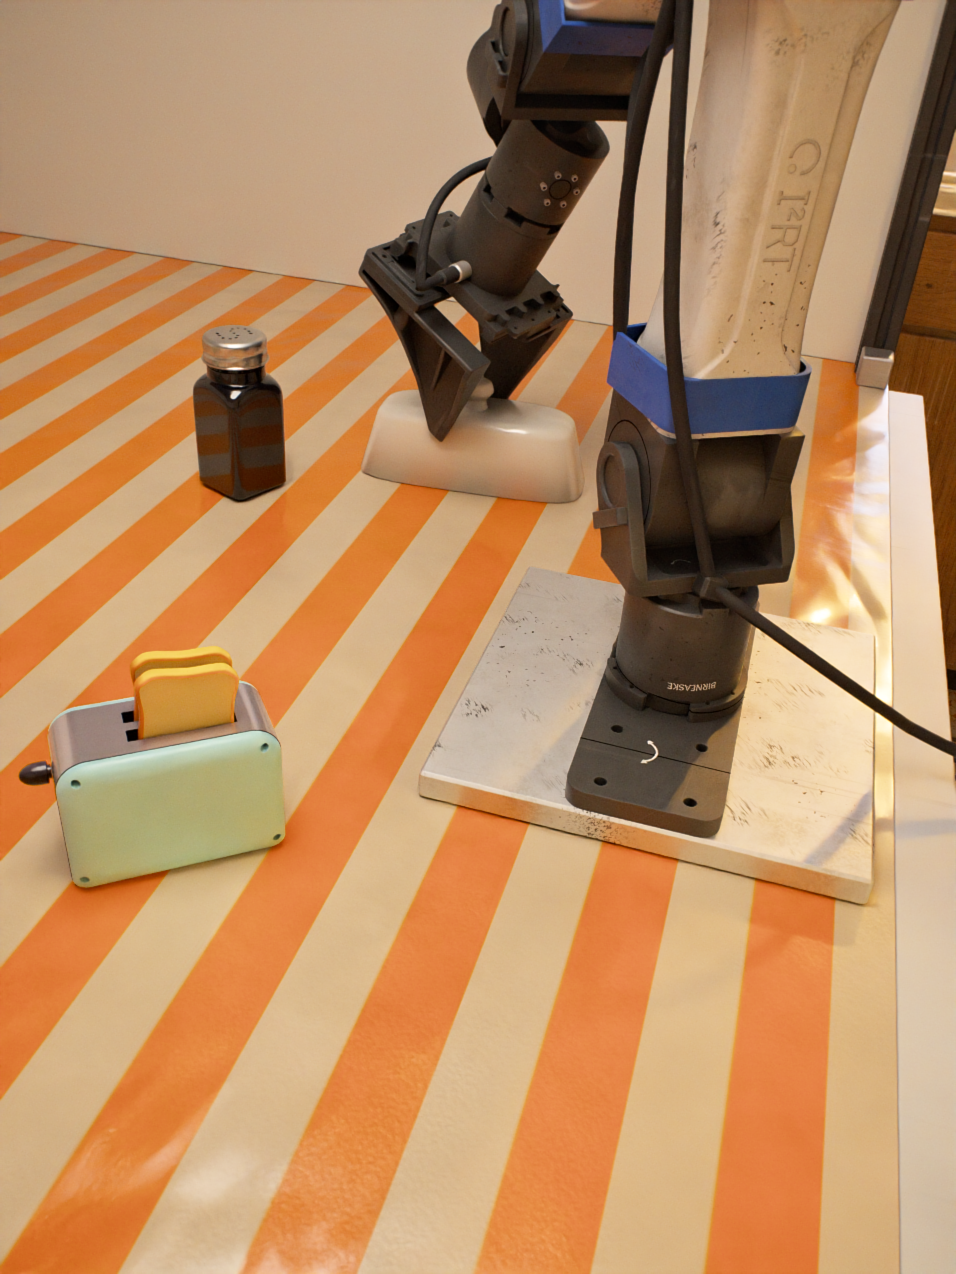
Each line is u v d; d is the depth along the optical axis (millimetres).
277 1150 380
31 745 542
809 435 914
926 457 900
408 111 1058
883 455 890
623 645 554
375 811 519
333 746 556
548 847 507
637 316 1097
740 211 429
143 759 444
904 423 956
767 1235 366
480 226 684
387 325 1070
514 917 472
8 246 1203
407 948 455
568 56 575
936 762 579
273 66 1071
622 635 554
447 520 756
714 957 460
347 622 647
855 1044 430
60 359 949
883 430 932
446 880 486
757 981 452
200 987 433
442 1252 355
